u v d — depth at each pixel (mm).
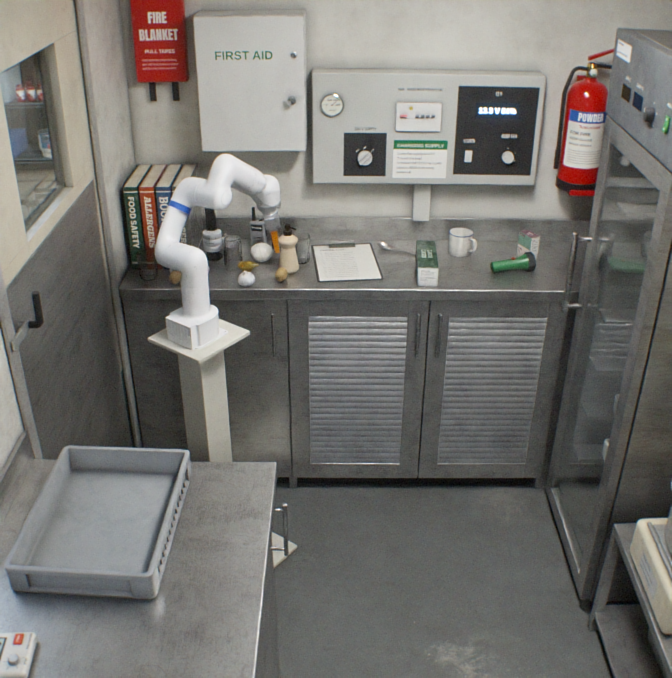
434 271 2754
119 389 2812
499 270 2870
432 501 3176
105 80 2577
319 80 2760
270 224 2592
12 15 1811
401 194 3055
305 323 2851
